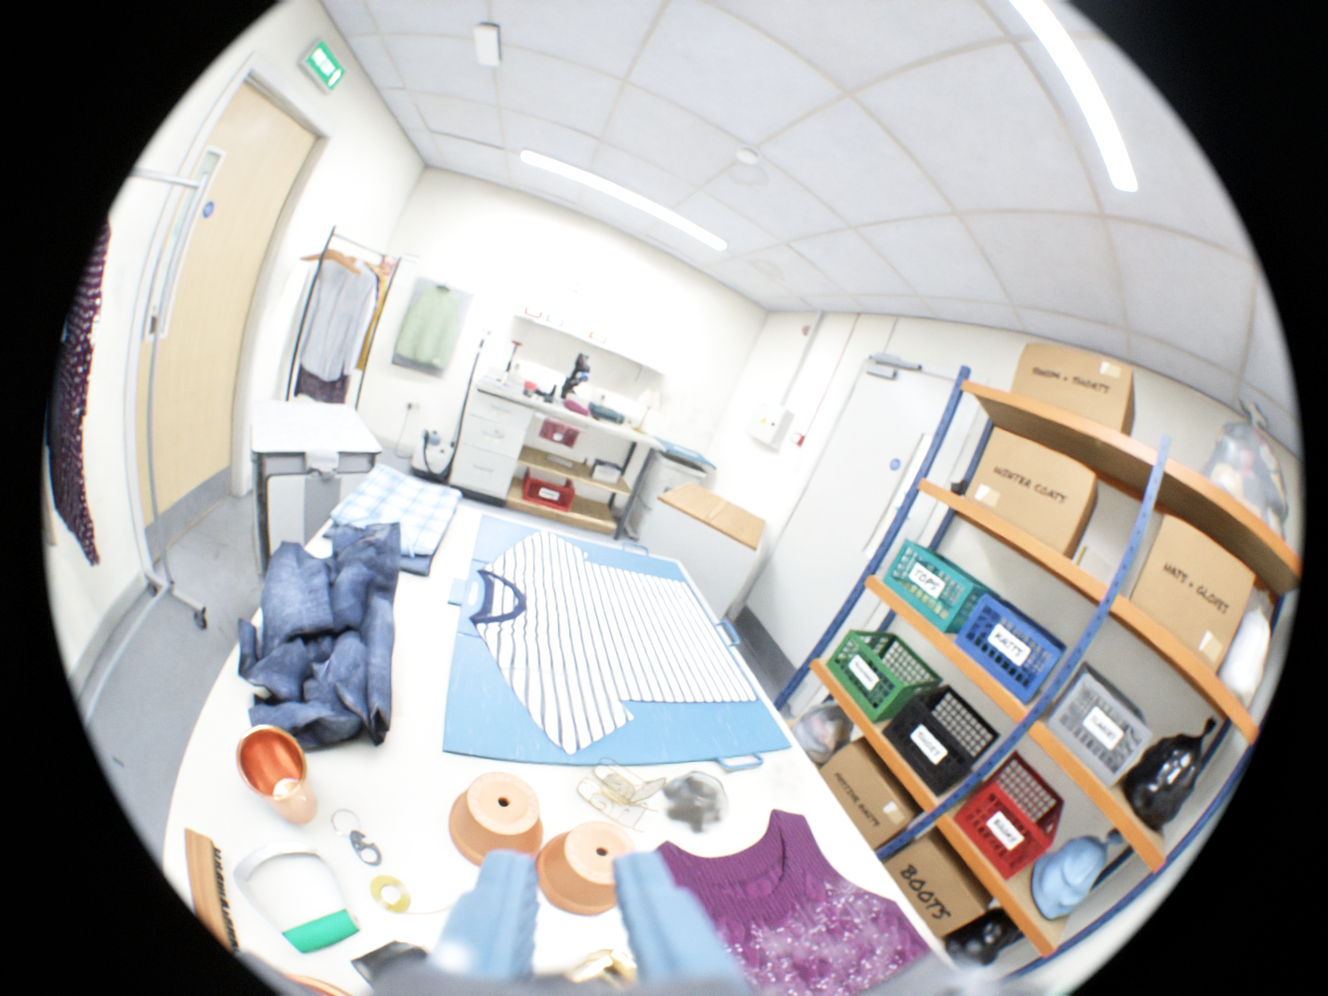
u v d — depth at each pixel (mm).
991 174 611
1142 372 695
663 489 3400
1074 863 299
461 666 501
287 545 368
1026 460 956
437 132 1486
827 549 2226
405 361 2585
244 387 1123
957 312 1571
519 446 2710
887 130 710
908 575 1295
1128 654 625
